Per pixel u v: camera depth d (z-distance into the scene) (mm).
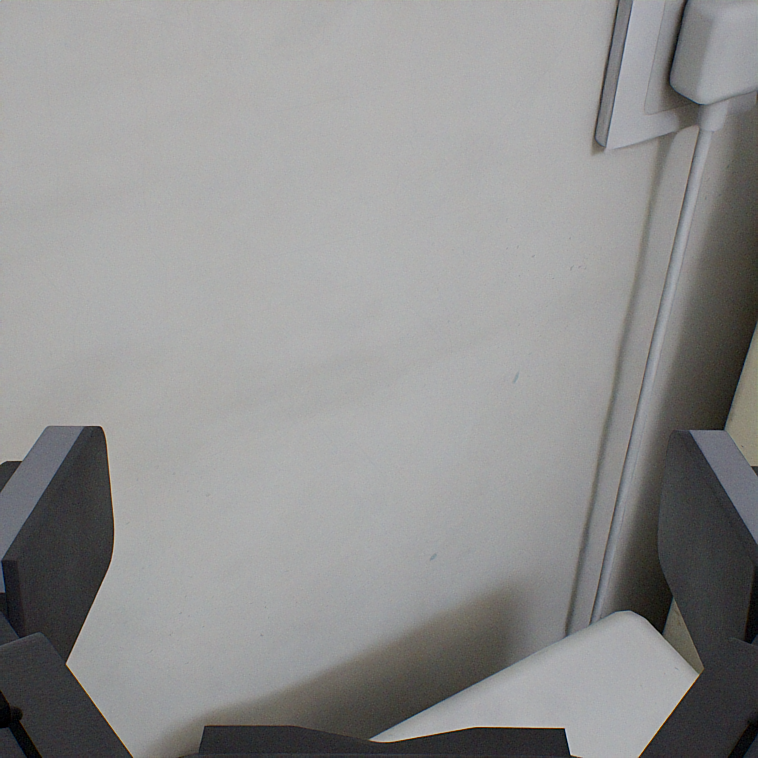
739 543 123
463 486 556
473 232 455
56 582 132
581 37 426
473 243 459
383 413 491
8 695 88
